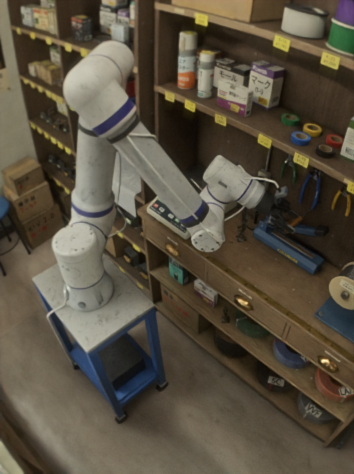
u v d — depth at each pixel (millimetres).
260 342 1816
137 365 1727
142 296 1429
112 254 2391
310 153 1117
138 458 1711
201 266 1631
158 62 1251
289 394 1971
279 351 1730
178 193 1070
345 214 1403
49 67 1753
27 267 2343
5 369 1861
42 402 1792
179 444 1795
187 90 1316
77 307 1323
